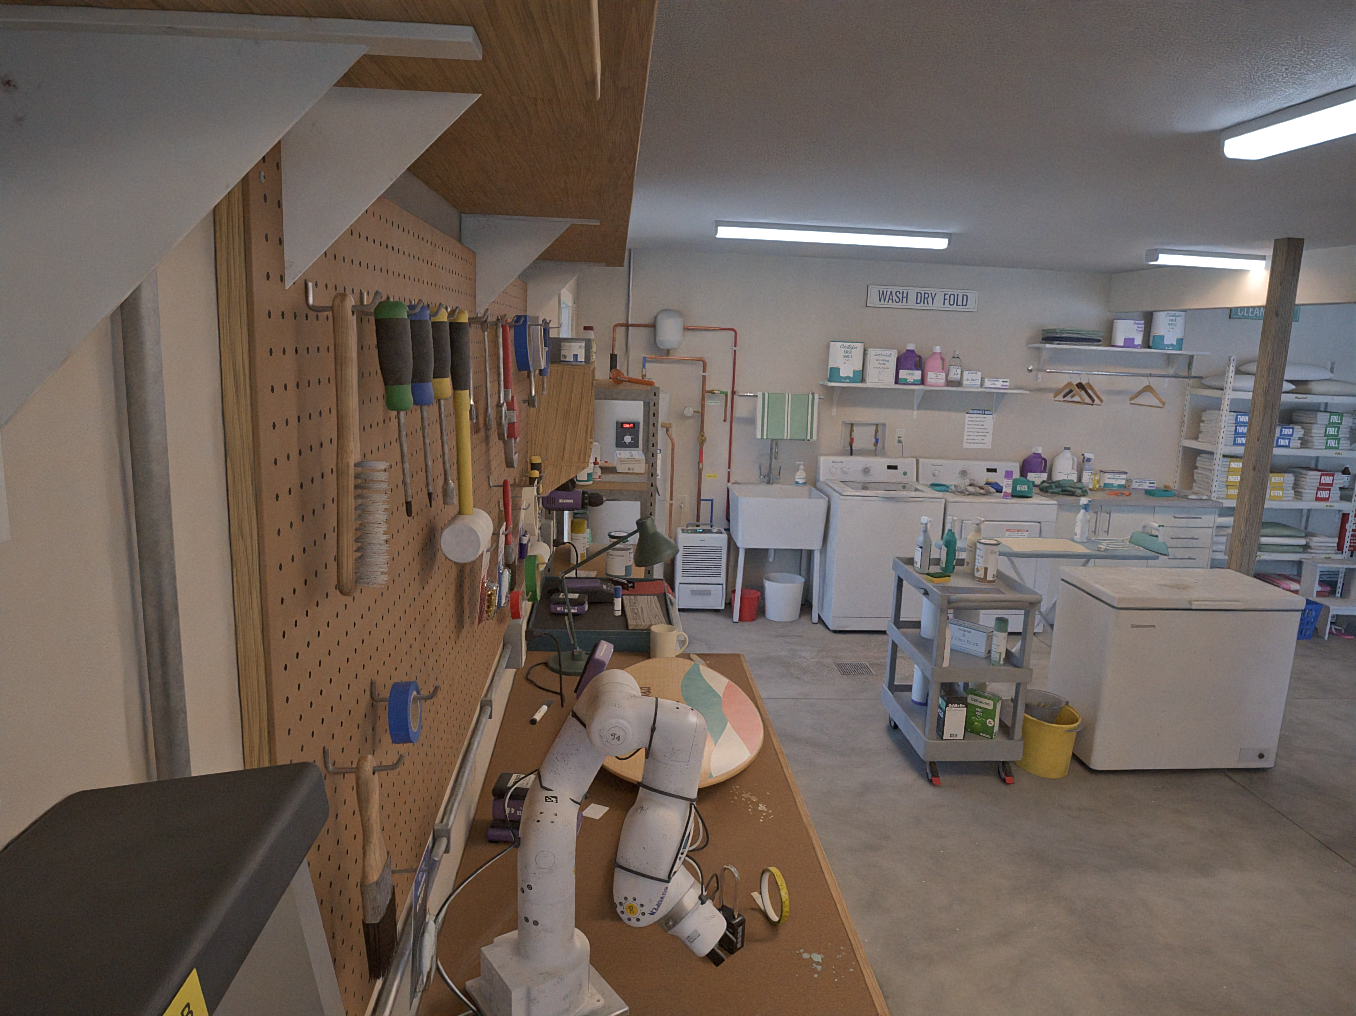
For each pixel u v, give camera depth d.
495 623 1.889
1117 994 2.620
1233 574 4.283
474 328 1.510
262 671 0.631
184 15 0.320
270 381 0.615
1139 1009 2.560
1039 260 5.697
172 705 0.496
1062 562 6.123
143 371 0.460
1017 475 6.367
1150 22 1.565
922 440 6.480
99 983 0.281
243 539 0.612
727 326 6.217
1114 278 6.326
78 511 0.435
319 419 0.722
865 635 5.862
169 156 0.338
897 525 5.751
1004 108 2.180
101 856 0.361
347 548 0.705
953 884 3.152
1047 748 3.940
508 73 0.390
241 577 0.617
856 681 5.050
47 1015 0.269
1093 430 6.568
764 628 5.926
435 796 1.255
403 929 1.177
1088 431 6.567
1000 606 3.732
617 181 1.123
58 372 0.416
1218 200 3.265
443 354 1.028
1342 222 3.594
